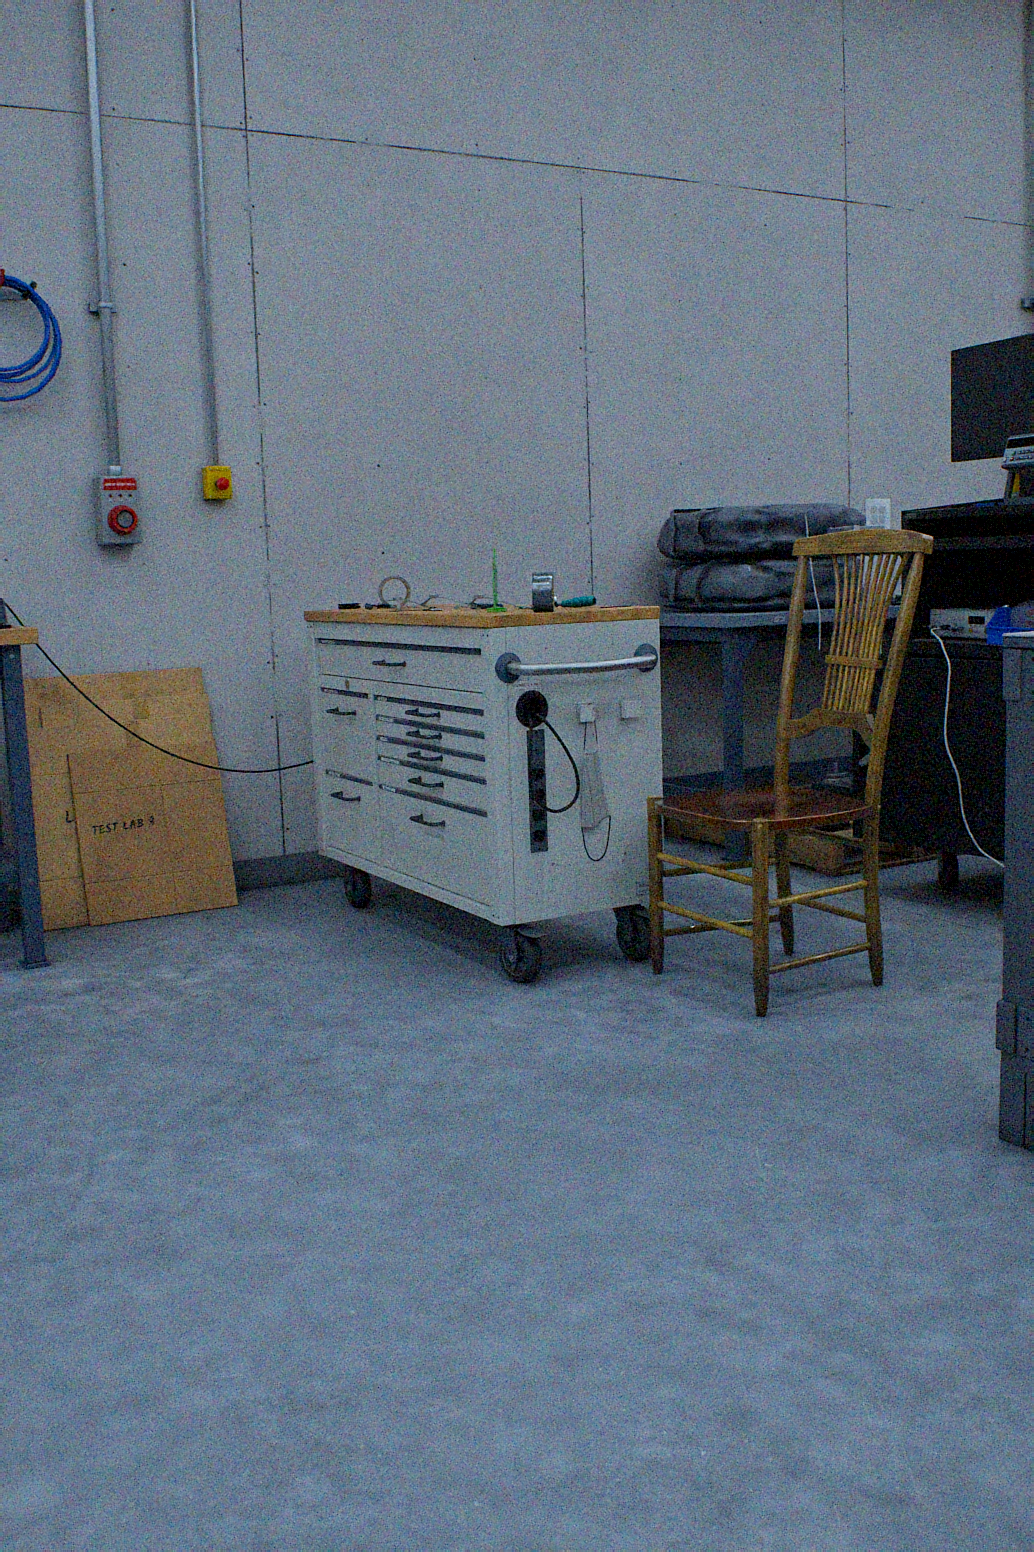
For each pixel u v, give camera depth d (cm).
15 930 439.2
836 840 358.2
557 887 366.7
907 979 358.1
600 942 403.7
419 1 480.4
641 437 541.3
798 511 505.8
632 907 382.6
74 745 446.2
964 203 606.8
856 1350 190.7
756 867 327.5
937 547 429.2
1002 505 401.4
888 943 392.0
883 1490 161.2
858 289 583.9
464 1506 161.2
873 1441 170.5
